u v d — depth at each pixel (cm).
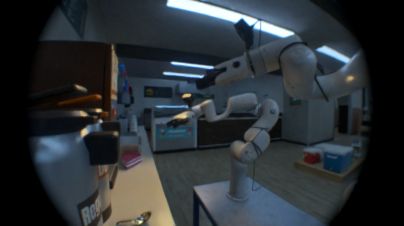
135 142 122.9
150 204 50.8
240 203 76.0
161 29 287.4
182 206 183.1
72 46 52.9
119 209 46.5
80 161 20.4
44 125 16.8
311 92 35.7
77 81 54.0
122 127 172.3
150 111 750.0
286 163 326.8
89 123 23.1
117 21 250.8
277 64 37.8
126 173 75.2
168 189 223.7
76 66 53.7
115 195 54.6
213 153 408.8
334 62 439.9
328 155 242.3
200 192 87.4
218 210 70.7
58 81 51.3
